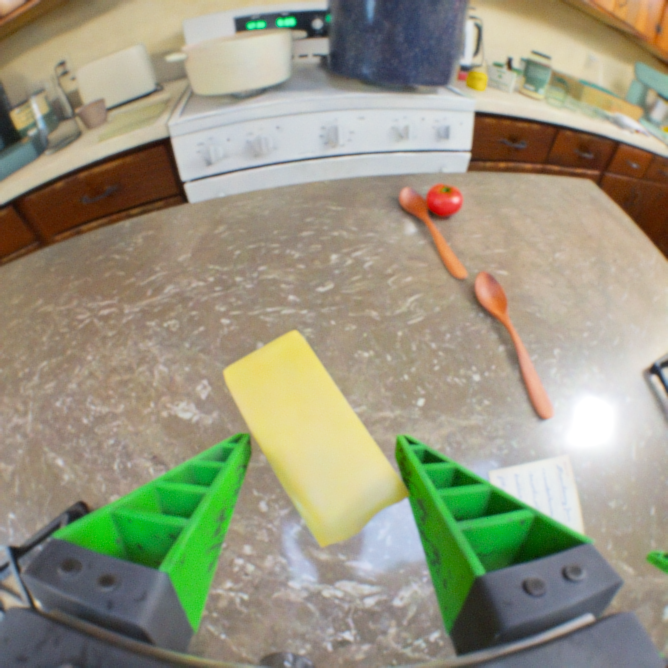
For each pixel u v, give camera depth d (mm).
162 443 289
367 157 718
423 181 545
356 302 384
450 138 690
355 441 96
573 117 702
